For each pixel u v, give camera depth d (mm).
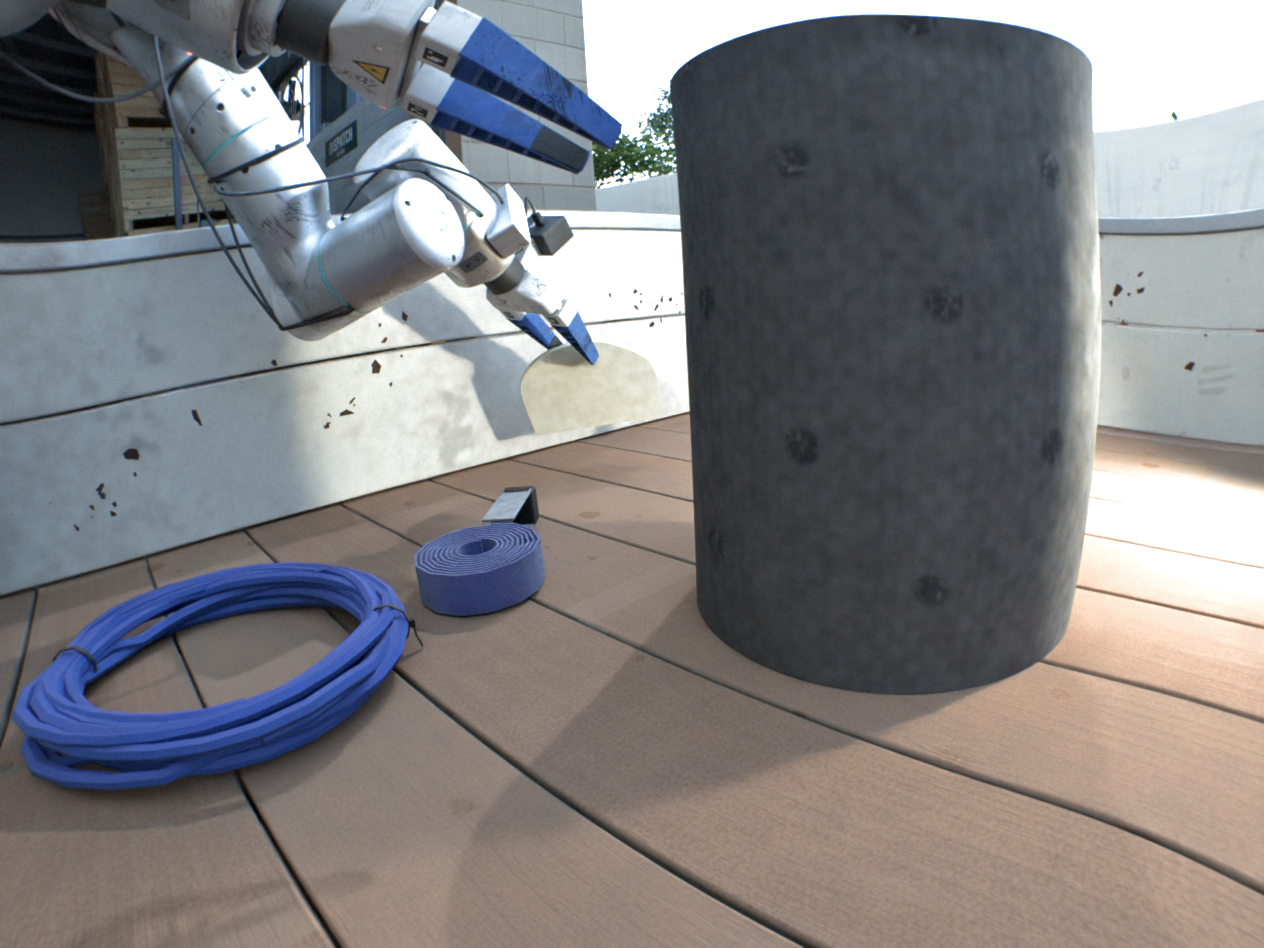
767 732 371
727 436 430
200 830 284
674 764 350
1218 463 772
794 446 386
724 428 431
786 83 329
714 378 432
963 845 258
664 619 519
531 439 1079
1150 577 478
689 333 468
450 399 967
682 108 410
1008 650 379
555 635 504
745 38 337
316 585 538
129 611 466
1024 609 373
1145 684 342
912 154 309
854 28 299
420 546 715
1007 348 328
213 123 526
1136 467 790
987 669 379
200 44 274
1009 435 340
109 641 430
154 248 640
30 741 327
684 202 440
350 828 300
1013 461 344
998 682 382
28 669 435
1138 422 971
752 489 418
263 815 303
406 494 902
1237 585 440
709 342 431
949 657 376
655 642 485
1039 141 302
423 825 306
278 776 336
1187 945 196
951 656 376
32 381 571
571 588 585
